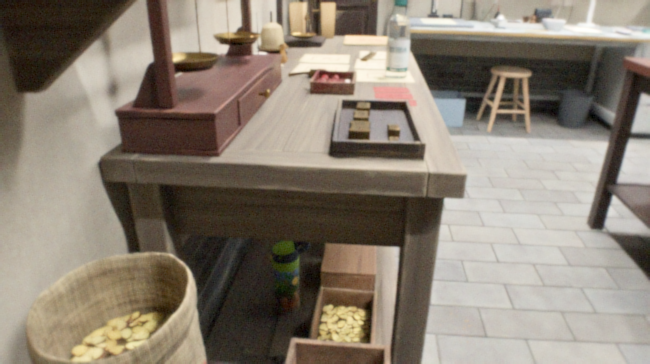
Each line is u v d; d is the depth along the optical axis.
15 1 0.504
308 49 1.775
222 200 0.819
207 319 1.331
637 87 1.820
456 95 3.730
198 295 1.249
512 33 3.003
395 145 0.724
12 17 0.512
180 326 0.536
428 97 1.098
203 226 0.847
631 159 2.970
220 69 1.016
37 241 0.605
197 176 0.731
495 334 1.507
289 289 1.265
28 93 0.575
